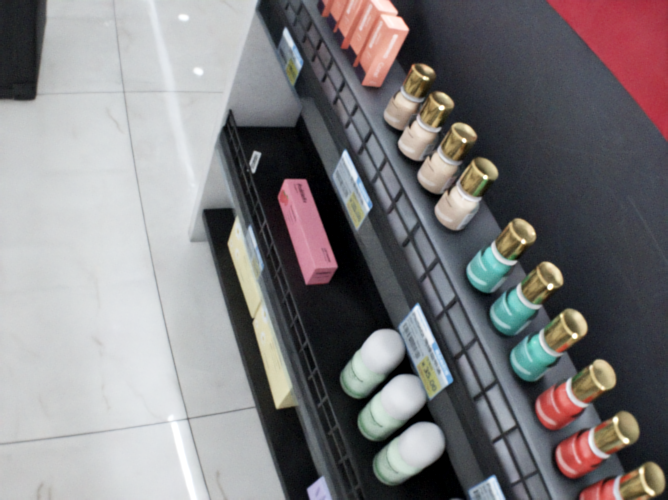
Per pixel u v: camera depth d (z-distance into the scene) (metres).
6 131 1.101
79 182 1.095
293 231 0.789
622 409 0.427
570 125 0.458
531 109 0.496
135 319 0.969
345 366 0.686
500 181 0.542
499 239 0.450
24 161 1.074
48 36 1.323
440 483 0.651
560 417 0.401
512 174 0.527
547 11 0.462
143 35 1.447
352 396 0.680
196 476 0.846
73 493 0.757
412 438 0.566
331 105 0.572
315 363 0.656
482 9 0.535
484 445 0.403
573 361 0.475
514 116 0.516
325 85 0.589
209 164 0.949
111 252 1.030
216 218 1.034
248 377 0.884
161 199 1.144
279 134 0.920
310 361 0.675
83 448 0.804
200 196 1.010
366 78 0.606
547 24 0.464
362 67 0.608
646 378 0.405
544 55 0.473
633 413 0.416
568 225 0.472
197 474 0.848
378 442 0.659
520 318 0.439
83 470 0.784
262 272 0.773
